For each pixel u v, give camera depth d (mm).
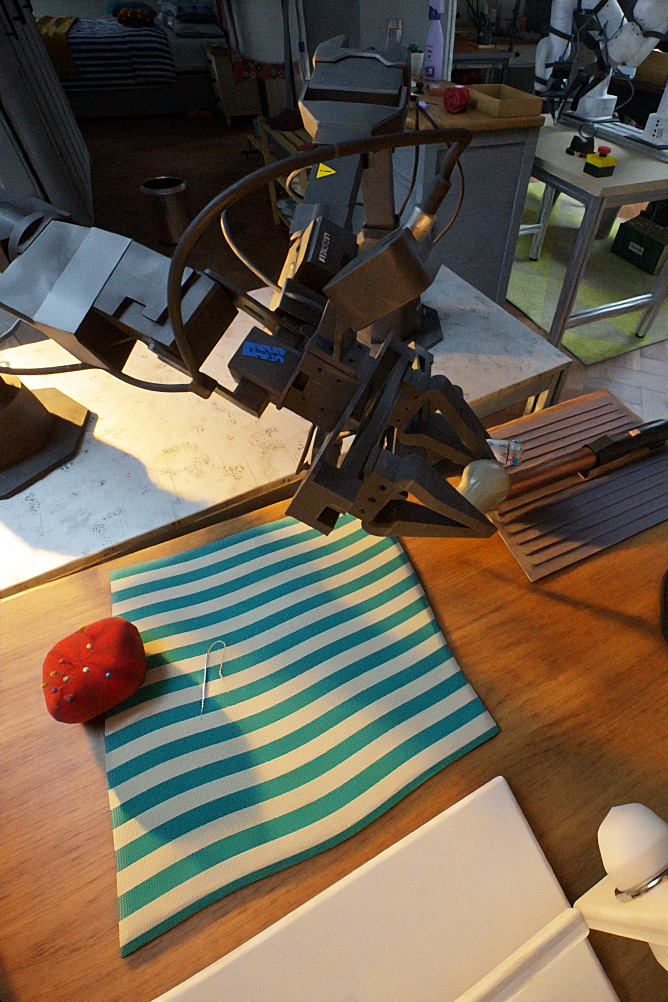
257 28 2776
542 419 644
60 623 428
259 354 262
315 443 427
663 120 1662
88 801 340
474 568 485
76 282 251
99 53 4127
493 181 1552
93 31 4309
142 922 296
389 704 390
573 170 1552
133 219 2880
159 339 245
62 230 260
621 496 554
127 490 580
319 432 434
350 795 346
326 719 381
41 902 303
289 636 427
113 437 642
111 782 346
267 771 355
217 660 410
